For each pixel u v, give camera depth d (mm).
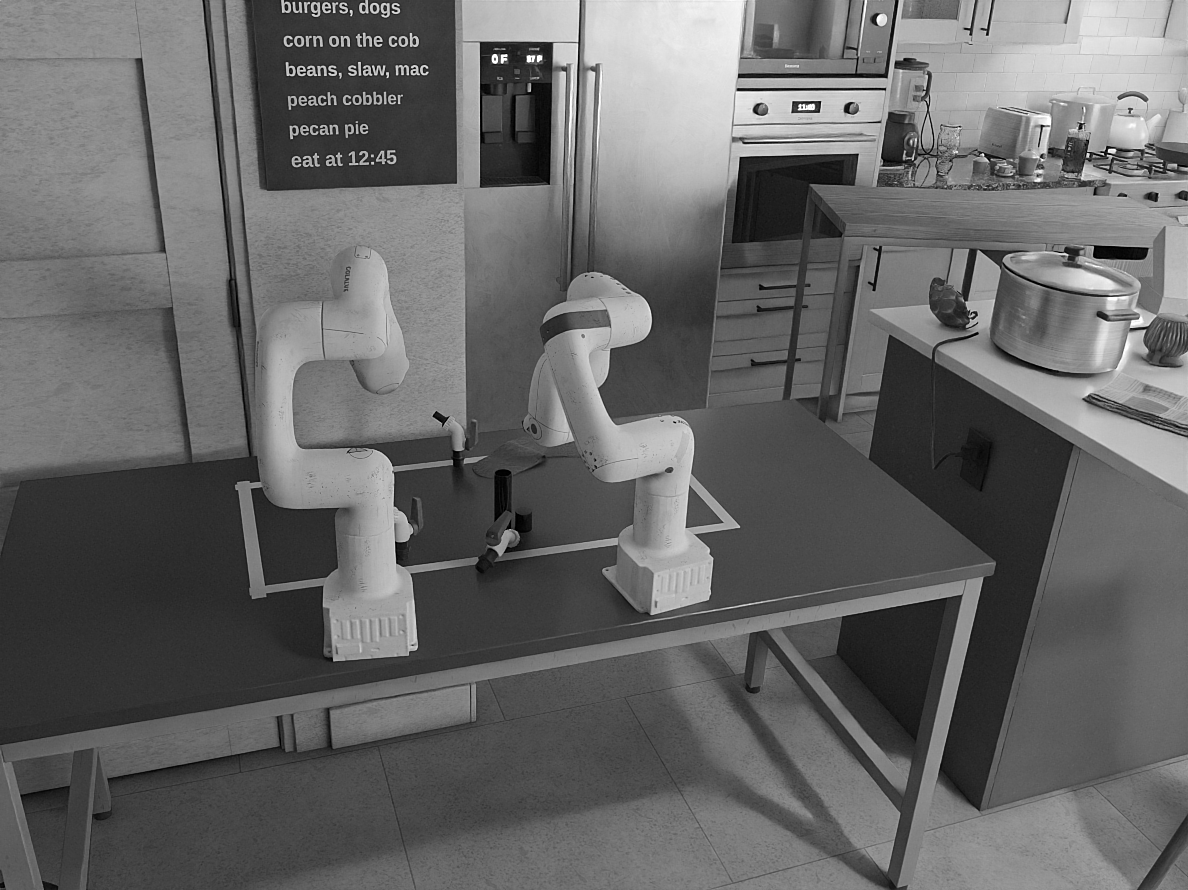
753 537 1858
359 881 2120
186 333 1993
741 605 1671
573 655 1616
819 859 2217
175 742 2348
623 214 3330
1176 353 2263
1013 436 2126
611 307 1602
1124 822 2340
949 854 2241
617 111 3187
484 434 2184
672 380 3638
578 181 3239
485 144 3203
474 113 3050
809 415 2334
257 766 2394
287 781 2356
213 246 1945
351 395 2128
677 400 3678
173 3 1764
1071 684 2276
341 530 1478
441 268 2082
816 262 3872
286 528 1822
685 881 2153
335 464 1439
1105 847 2272
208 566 1708
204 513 1856
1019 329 2231
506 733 2526
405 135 1943
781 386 4074
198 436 2082
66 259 1871
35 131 1786
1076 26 4127
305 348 1444
